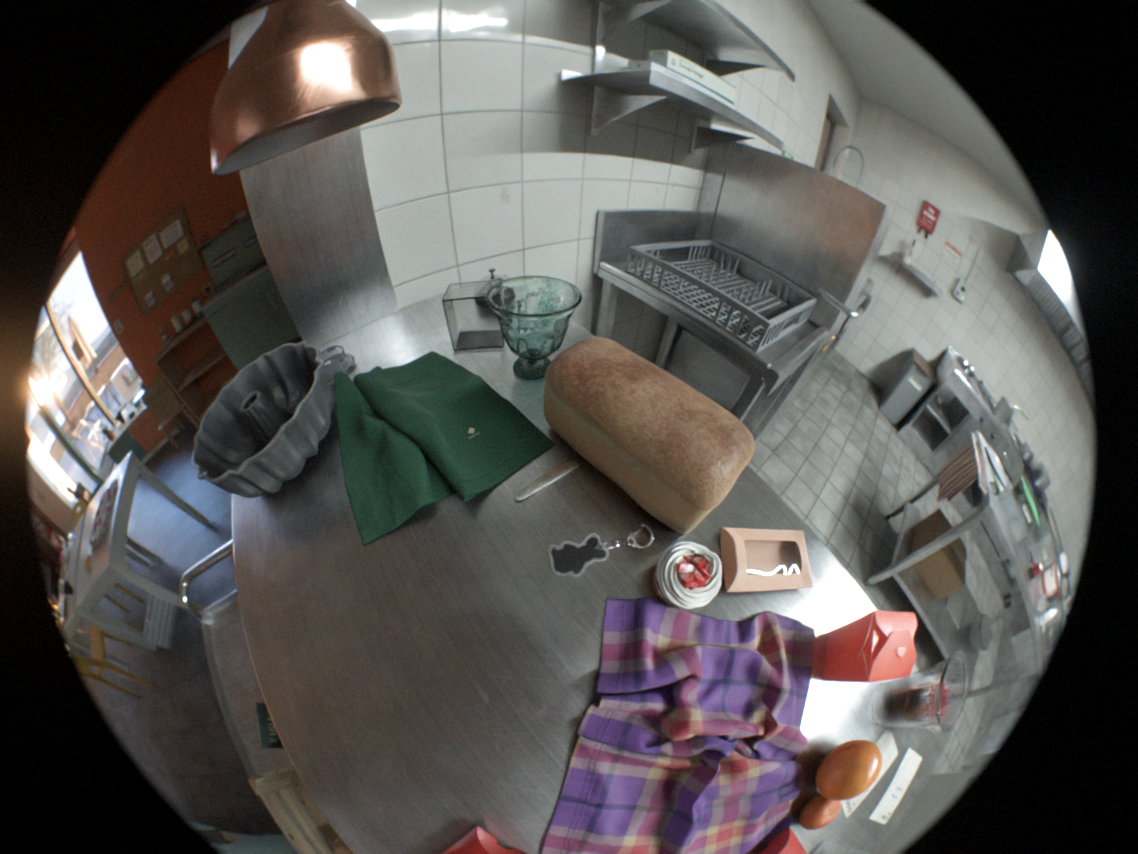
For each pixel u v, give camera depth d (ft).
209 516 3.813
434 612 0.872
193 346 4.452
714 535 1.066
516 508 1.118
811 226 2.257
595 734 0.635
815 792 0.370
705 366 4.690
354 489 1.110
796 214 2.319
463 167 1.731
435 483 1.154
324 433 1.187
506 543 1.035
